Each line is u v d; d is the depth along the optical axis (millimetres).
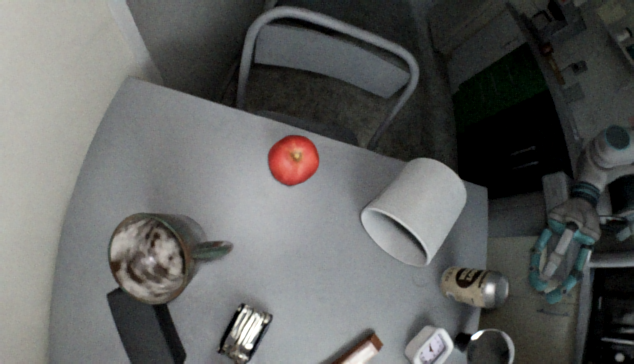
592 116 925
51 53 88
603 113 846
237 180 252
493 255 986
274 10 315
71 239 122
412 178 266
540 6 1132
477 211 435
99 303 117
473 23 1539
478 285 257
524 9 1223
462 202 263
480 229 424
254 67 1090
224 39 756
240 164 260
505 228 628
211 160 244
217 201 233
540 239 306
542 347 499
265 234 247
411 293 305
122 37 192
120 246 114
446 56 1917
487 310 858
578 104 1038
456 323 322
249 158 268
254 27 329
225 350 153
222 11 610
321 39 395
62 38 96
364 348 229
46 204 108
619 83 733
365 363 233
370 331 256
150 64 285
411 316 290
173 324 153
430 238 215
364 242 300
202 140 245
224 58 854
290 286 238
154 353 111
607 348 300
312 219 280
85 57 138
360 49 420
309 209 282
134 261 129
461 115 1656
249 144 273
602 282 465
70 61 117
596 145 229
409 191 249
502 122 1196
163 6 303
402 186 260
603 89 849
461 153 1561
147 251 160
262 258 236
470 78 1556
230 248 170
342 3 1137
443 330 269
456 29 1655
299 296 238
